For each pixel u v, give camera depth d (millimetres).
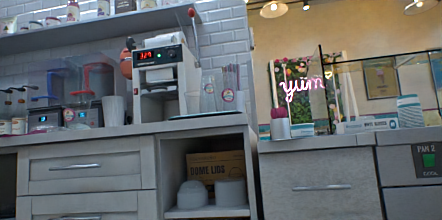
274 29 4656
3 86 1853
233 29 1587
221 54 1582
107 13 1619
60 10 1841
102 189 791
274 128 1116
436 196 624
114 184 786
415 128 634
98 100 1279
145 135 806
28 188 840
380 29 4325
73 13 1644
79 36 1685
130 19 1525
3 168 1314
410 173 640
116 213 781
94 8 1791
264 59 4624
